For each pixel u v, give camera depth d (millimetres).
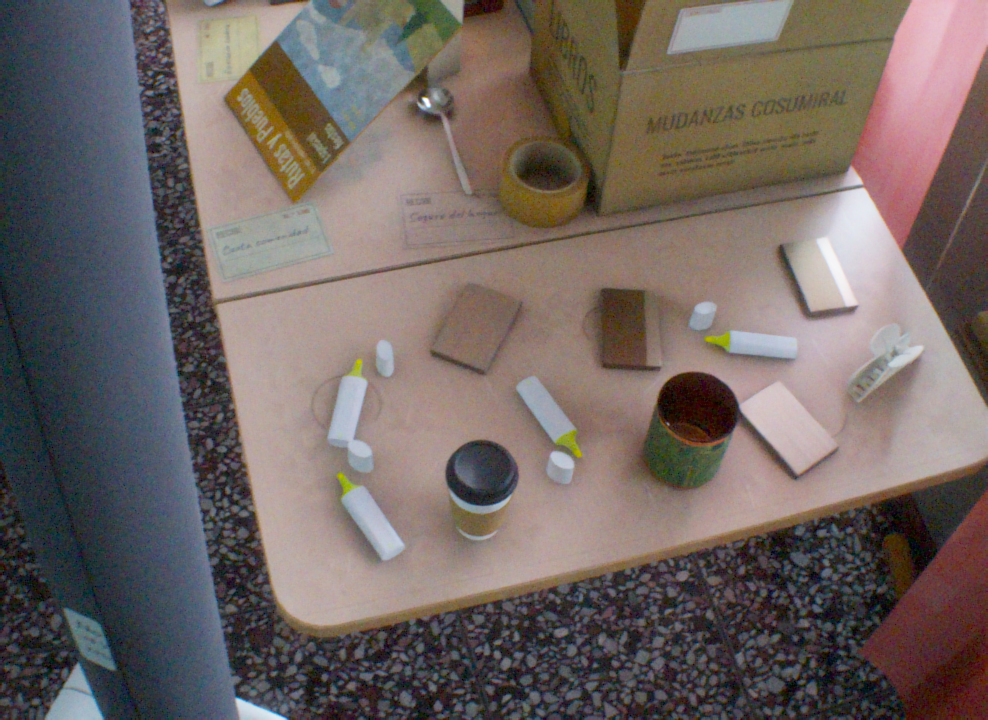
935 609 1688
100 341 267
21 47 205
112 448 294
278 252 1390
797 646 1942
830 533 2065
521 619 1954
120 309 266
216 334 2246
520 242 1417
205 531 2015
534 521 1214
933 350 1358
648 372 1322
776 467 1261
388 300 1360
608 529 1212
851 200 1484
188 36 1602
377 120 1520
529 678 1896
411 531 1201
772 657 1930
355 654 1906
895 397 1318
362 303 1356
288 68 1483
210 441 2115
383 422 1270
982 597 1589
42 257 242
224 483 2069
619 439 1272
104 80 225
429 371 1309
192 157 1473
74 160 230
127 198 250
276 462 1237
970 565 1576
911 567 2013
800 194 1485
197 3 1644
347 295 1361
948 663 1708
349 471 1236
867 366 1313
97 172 237
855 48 1327
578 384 1309
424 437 1263
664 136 1362
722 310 1375
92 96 224
